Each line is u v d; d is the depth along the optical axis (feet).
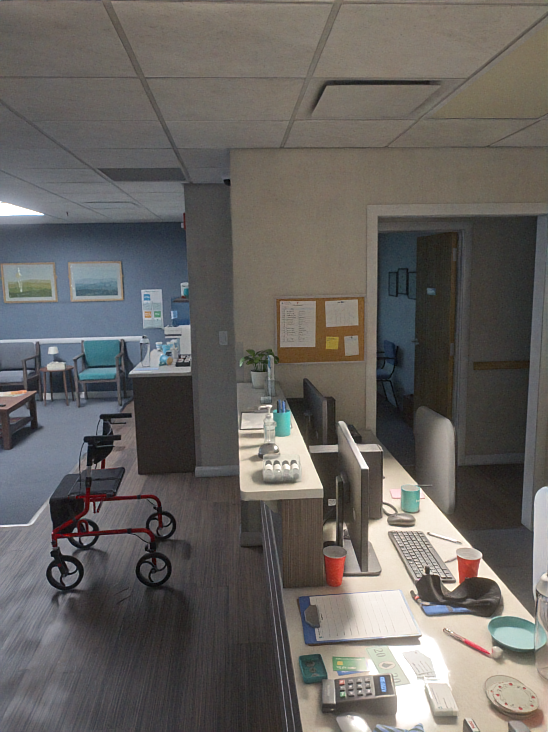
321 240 11.345
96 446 10.316
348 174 11.178
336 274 11.474
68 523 10.453
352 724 4.138
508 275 16.139
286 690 6.042
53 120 8.707
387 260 25.051
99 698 7.924
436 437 9.433
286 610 5.685
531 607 9.833
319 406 8.754
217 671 8.413
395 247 23.760
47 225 25.873
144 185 15.302
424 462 10.027
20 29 5.478
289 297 11.429
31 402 21.774
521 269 16.138
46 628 9.520
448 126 9.562
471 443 16.869
